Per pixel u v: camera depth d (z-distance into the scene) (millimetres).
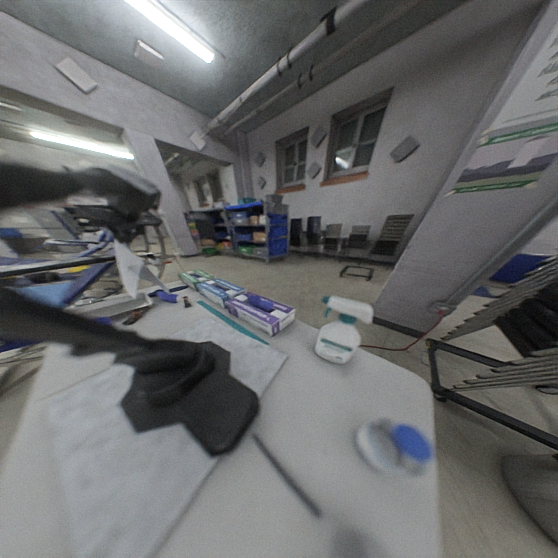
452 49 1831
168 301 661
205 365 300
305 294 2021
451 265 891
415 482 195
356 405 278
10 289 97
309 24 1843
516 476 522
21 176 92
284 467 207
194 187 6981
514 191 649
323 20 1650
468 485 538
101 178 182
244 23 1830
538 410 752
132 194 232
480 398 805
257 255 3675
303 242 4055
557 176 578
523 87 537
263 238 3314
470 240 796
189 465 205
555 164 569
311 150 3284
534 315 623
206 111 3239
